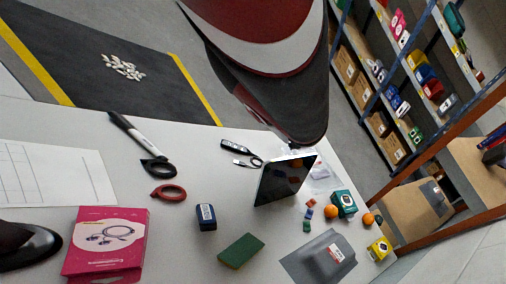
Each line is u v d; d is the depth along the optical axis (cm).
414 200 114.9
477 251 48.6
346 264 75.2
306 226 72.6
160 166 57.4
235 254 54.5
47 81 127.6
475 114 60.6
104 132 55.0
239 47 12.4
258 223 64.7
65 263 42.1
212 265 53.9
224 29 11.4
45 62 130.9
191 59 179.9
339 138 256.2
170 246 51.3
